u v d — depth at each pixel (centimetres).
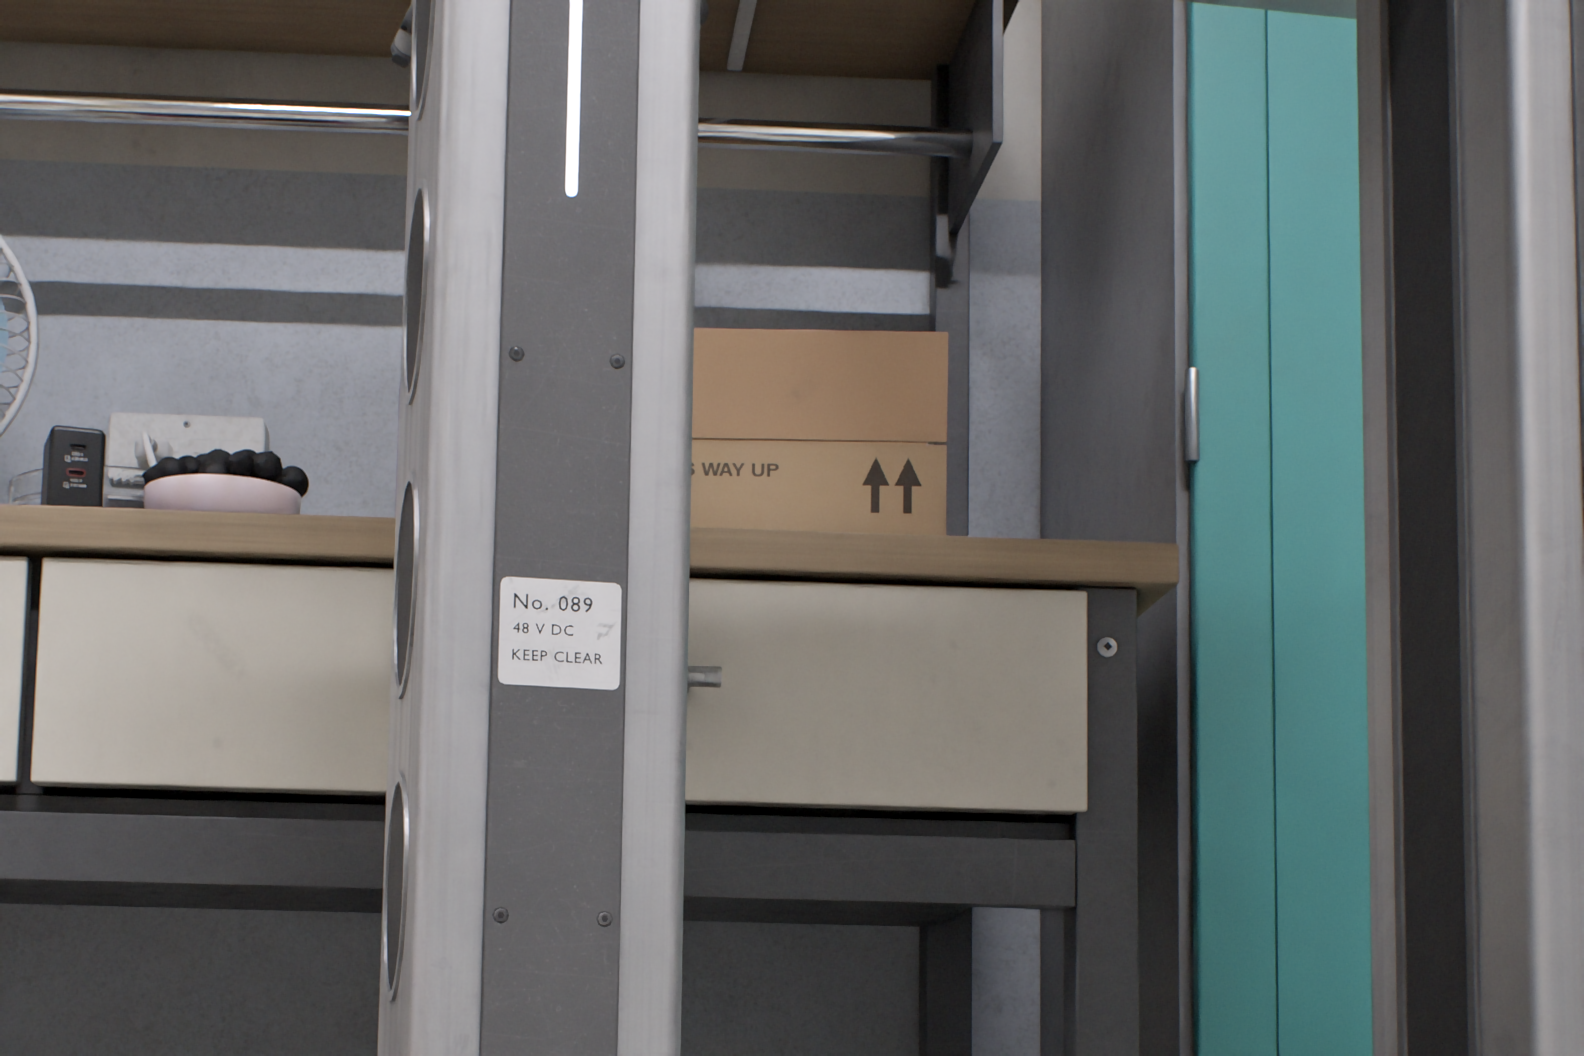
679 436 80.3
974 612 152.8
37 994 205.7
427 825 77.4
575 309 79.9
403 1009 79.0
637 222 80.9
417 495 81.8
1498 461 87.0
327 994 207.0
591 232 80.3
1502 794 85.8
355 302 214.5
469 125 80.3
